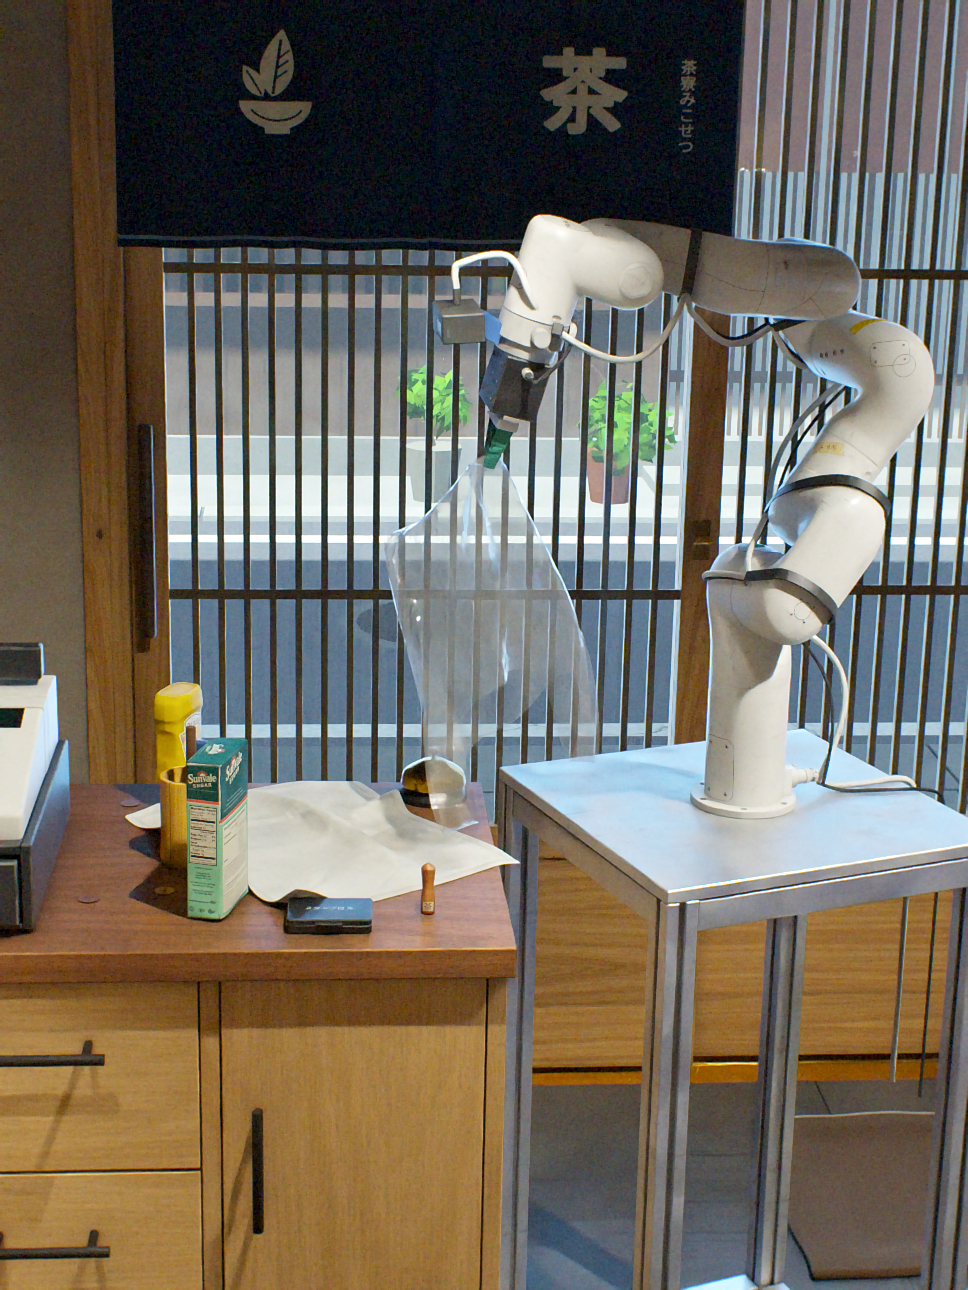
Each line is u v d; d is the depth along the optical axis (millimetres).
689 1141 3747
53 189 3474
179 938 2259
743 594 2471
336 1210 2337
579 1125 3794
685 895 2349
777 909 2407
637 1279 2492
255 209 3446
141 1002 2256
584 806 2589
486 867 2465
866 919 3997
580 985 3952
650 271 2312
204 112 3377
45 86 3431
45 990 2245
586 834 2508
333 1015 2276
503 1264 2870
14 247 3493
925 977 4037
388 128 3424
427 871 2318
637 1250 2485
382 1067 2296
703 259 2414
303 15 3363
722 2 3396
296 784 2720
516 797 2685
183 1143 2303
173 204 3412
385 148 3429
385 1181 2332
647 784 2669
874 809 2599
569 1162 3670
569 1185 3596
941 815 2584
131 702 3705
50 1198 2309
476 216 3448
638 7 3391
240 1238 2338
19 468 3589
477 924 2310
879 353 2458
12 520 3612
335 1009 2274
